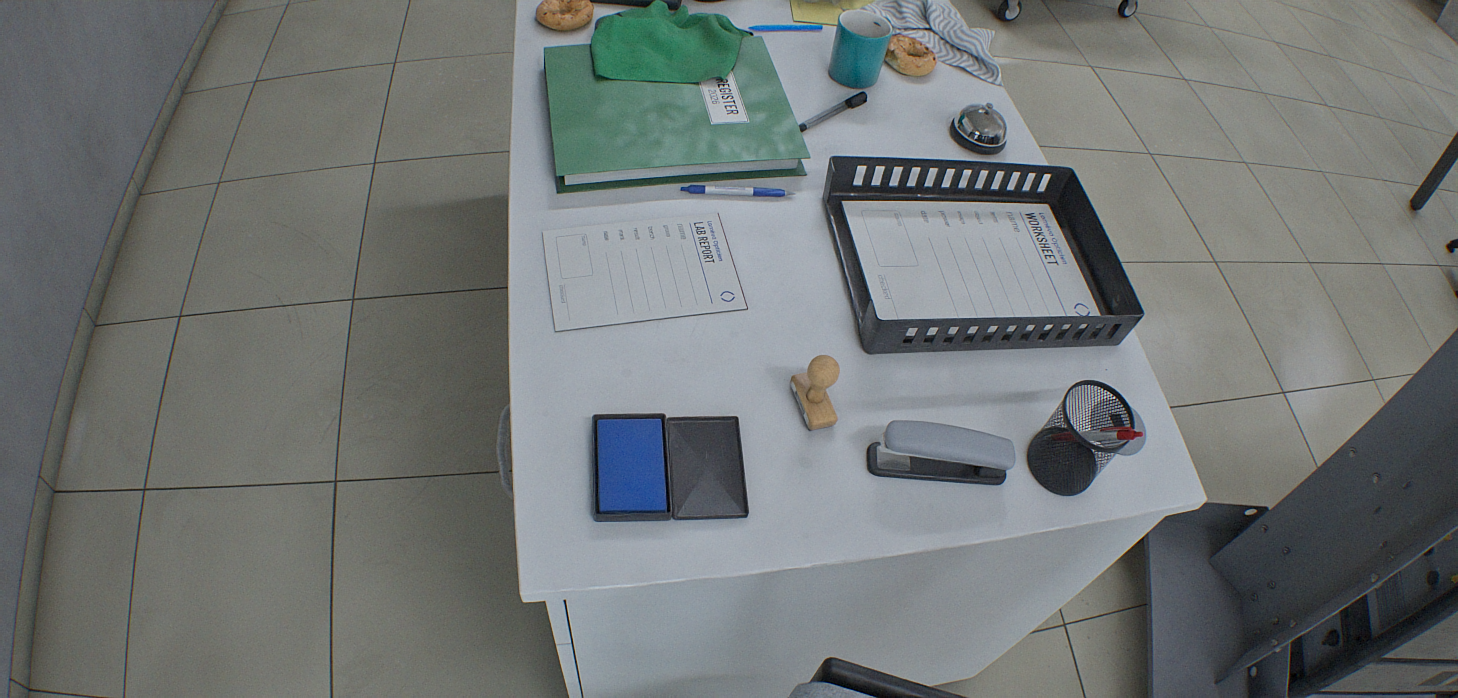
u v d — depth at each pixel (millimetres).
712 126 1094
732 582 807
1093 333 1009
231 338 1742
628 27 1165
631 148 1055
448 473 1632
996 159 1182
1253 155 2632
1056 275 1048
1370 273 2378
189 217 1930
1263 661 1372
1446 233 2657
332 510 1552
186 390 1651
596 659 991
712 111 1110
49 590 1332
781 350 945
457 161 2120
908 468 867
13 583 1238
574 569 778
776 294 989
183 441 1582
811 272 1014
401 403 1706
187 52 2225
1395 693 1354
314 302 1825
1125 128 2568
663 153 1056
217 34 2400
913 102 1234
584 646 942
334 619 1431
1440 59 3905
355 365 1744
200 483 1536
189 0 2184
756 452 870
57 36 1419
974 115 1163
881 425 904
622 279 974
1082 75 2715
